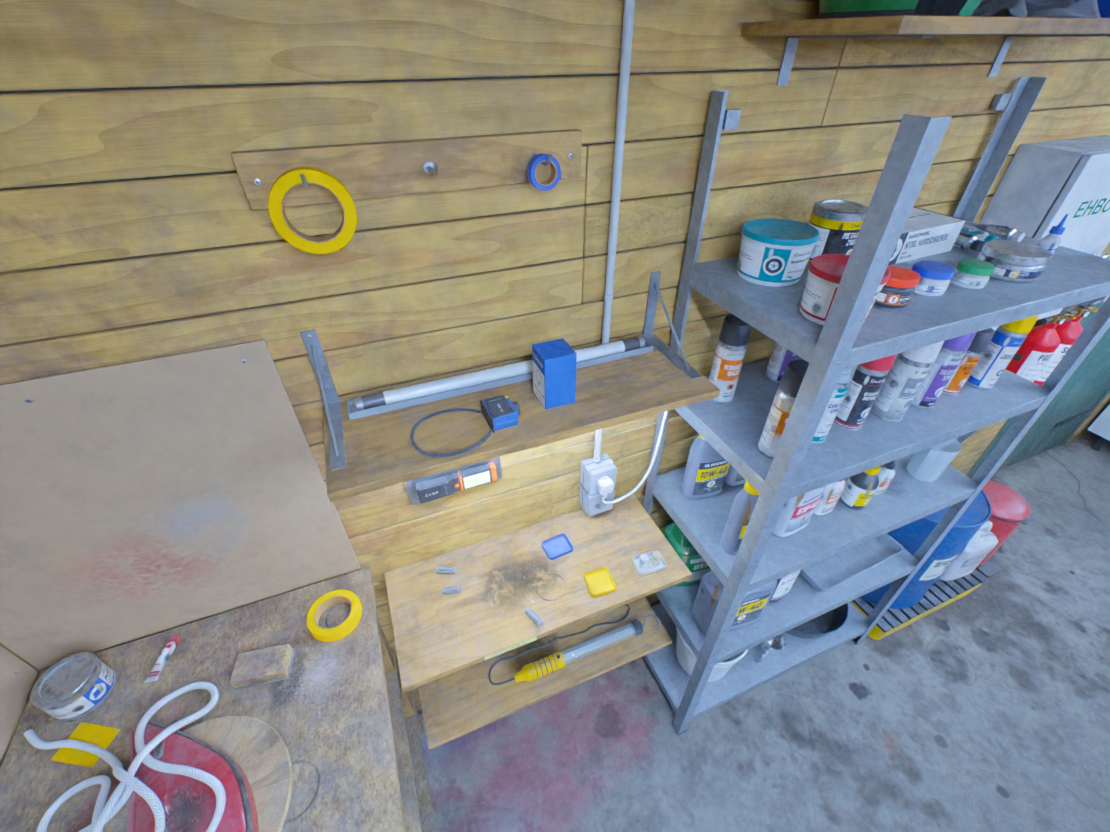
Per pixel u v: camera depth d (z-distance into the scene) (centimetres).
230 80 59.6
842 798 149.0
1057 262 100.2
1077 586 206.1
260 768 81.7
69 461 76.9
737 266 95.7
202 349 75.8
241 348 77.0
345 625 102.1
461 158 72.6
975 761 156.5
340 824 78.1
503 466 116.0
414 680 100.4
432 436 81.8
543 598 115.0
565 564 122.4
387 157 68.9
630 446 129.8
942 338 81.1
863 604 188.6
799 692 173.2
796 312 82.5
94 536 85.7
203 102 59.8
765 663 170.5
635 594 115.7
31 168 57.4
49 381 69.6
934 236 100.5
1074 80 114.6
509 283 89.1
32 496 77.8
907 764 155.9
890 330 77.3
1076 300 91.8
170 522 89.8
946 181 117.7
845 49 88.0
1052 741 160.8
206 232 67.5
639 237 94.1
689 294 104.8
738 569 107.2
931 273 85.1
